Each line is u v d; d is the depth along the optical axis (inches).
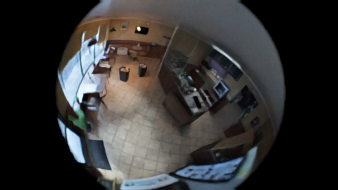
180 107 79.99
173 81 101.54
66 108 15.47
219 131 114.01
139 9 19.88
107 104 76.86
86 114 53.23
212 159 47.38
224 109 166.81
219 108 125.80
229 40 17.47
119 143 56.82
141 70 120.71
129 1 7.51
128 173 37.78
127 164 45.14
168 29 144.35
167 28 141.67
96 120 57.91
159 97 117.54
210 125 116.63
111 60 131.51
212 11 6.55
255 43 5.12
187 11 12.52
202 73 143.91
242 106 248.44
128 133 68.23
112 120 68.67
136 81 120.98
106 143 49.33
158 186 22.86
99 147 41.39
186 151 76.18
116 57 144.57
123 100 90.65
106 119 65.69
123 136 63.70
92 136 43.92
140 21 108.76
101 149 41.33
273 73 4.12
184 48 116.22
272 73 4.62
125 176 33.28
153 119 90.94
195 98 83.64
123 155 50.22
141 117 86.57
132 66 143.00
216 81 130.93
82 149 20.03
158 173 49.13
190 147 81.20
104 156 37.98
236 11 2.30
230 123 140.42
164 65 122.91
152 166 53.38
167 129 88.74
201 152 59.88
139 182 28.17
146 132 77.14
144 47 161.45
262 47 3.71
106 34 88.51
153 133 79.37
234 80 100.23
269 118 36.62
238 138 38.61
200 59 145.39
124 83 108.58
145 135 74.45
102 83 60.17
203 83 135.27
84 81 52.84
